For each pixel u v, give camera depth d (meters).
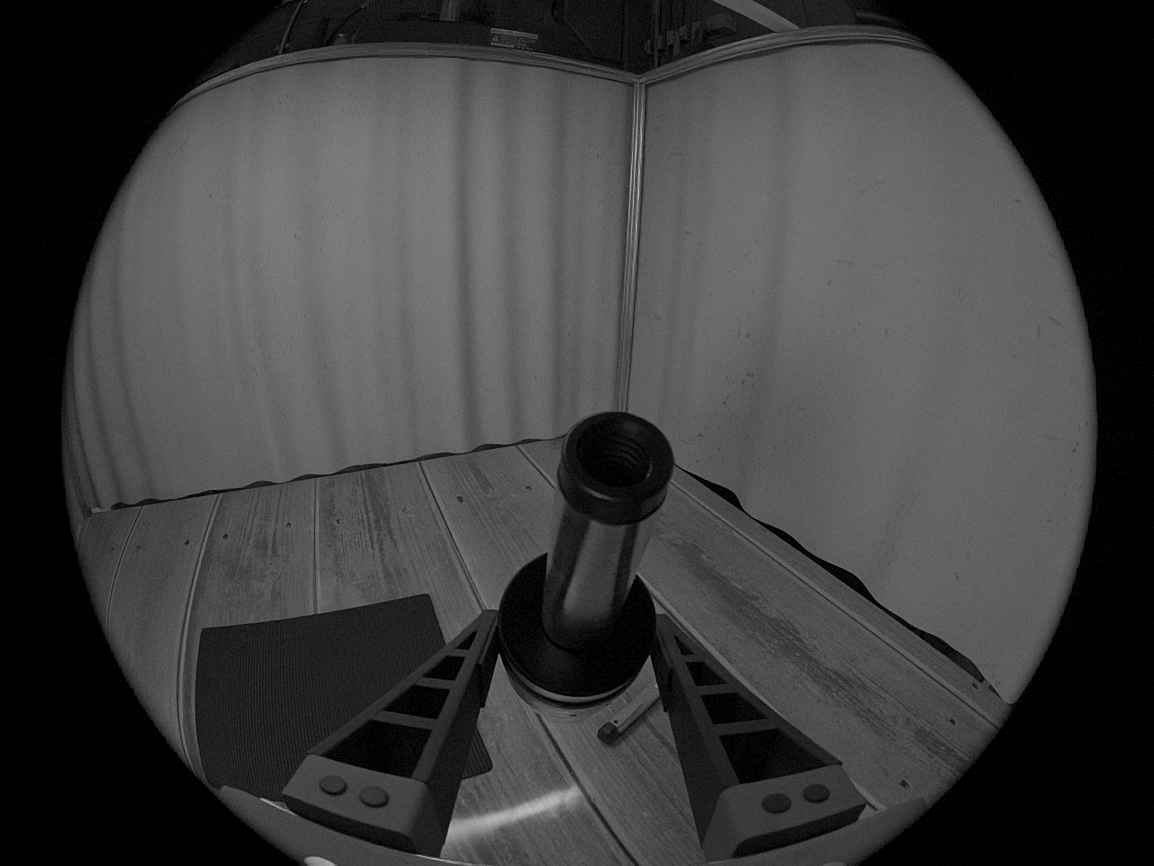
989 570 0.414
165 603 0.455
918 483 0.507
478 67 0.707
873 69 0.411
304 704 0.384
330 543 0.656
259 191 0.617
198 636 0.426
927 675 0.425
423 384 0.904
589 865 0.268
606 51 1.356
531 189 0.847
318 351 0.776
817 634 0.523
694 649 0.105
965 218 0.381
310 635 0.477
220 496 0.733
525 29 1.214
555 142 0.823
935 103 0.353
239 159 0.564
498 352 0.943
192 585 0.507
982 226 0.359
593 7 1.252
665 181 0.875
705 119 0.728
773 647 0.509
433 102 0.695
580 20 1.260
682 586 0.620
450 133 0.728
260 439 0.769
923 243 0.454
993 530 0.412
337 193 0.689
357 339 0.805
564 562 0.070
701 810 0.062
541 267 0.911
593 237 0.944
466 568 0.636
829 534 0.654
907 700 0.398
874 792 0.292
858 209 0.527
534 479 0.887
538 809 0.322
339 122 0.636
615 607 0.083
